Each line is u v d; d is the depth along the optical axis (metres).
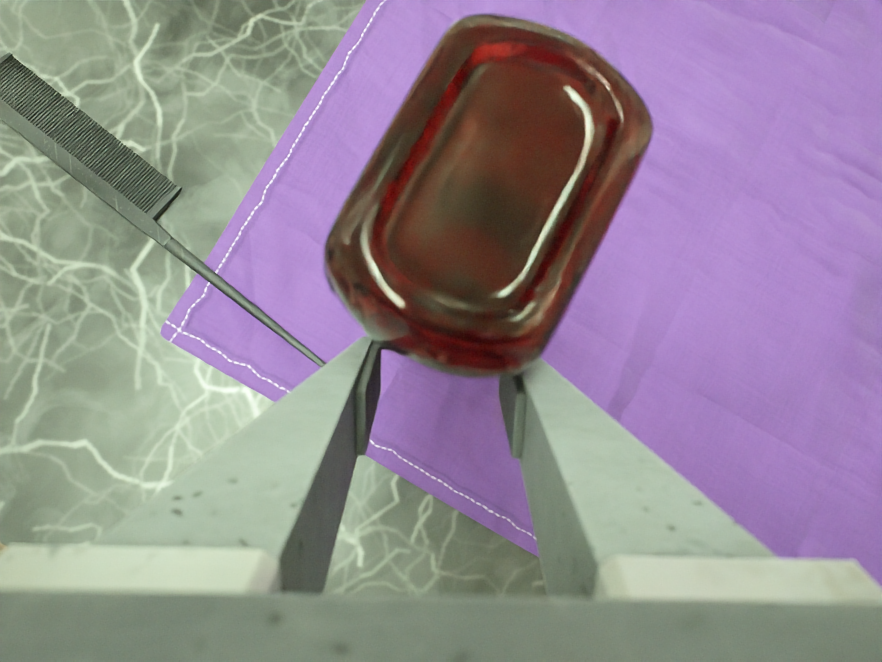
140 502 0.244
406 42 0.275
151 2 0.268
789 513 0.264
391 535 0.251
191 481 0.077
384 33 0.274
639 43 0.284
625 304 0.269
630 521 0.071
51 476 0.243
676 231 0.275
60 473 0.243
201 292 0.255
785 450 0.267
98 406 0.247
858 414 0.272
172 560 0.056
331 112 0.268
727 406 0.267
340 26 0.274
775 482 0.265
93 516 0.242
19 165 0.256
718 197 0.278
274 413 0.099
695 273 0.273
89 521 0.242
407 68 0.273
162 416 0.249
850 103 0.289
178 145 0.262
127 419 0.248
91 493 0.243
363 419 0.118
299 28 0.272
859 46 0.293
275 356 0.254
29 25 0.263
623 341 0.267
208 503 0.072
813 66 0.290
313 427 0.094
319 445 0.088
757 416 0.268
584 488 0.079
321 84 0.269
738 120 0.283
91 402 0.247
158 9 0.268
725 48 0.287
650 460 0.087
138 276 0.254
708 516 0.073
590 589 0.066
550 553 0.089
